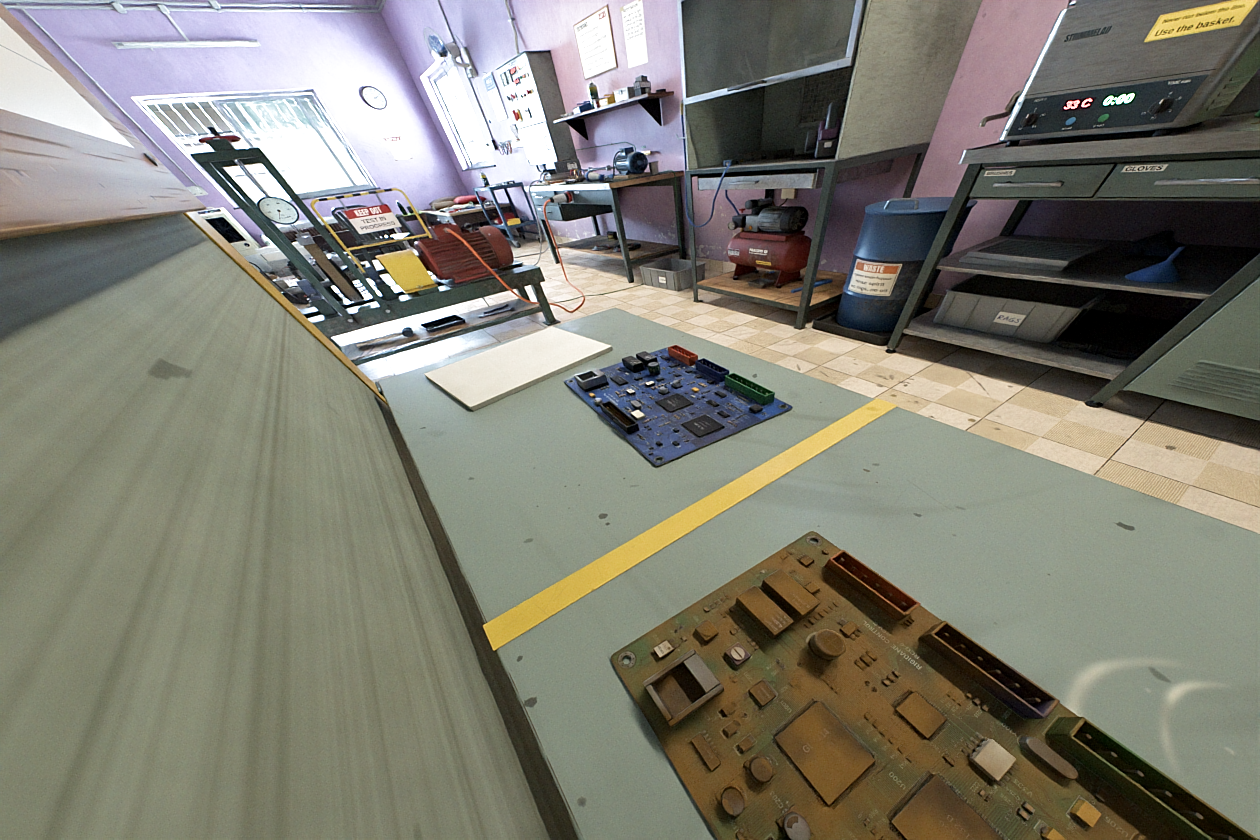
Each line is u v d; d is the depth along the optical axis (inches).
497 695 6.17
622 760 4.69
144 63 155.31
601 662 5.62
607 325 16.55
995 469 7.71
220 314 7.34
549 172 120.77
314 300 69.41
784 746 4.53
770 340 73.79
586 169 131.94
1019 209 56.98
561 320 96.26
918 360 61.85
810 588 6.03
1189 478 38.17
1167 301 53.27
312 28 171.70
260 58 169.28
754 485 8.07
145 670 2.35
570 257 156.02
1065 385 52.37
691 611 6.00
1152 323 53.33
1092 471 40.19
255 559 3.75
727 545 6.98
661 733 4.80
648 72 92.44
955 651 4.84
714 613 5.94
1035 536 6.45
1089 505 6.81
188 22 154.90
